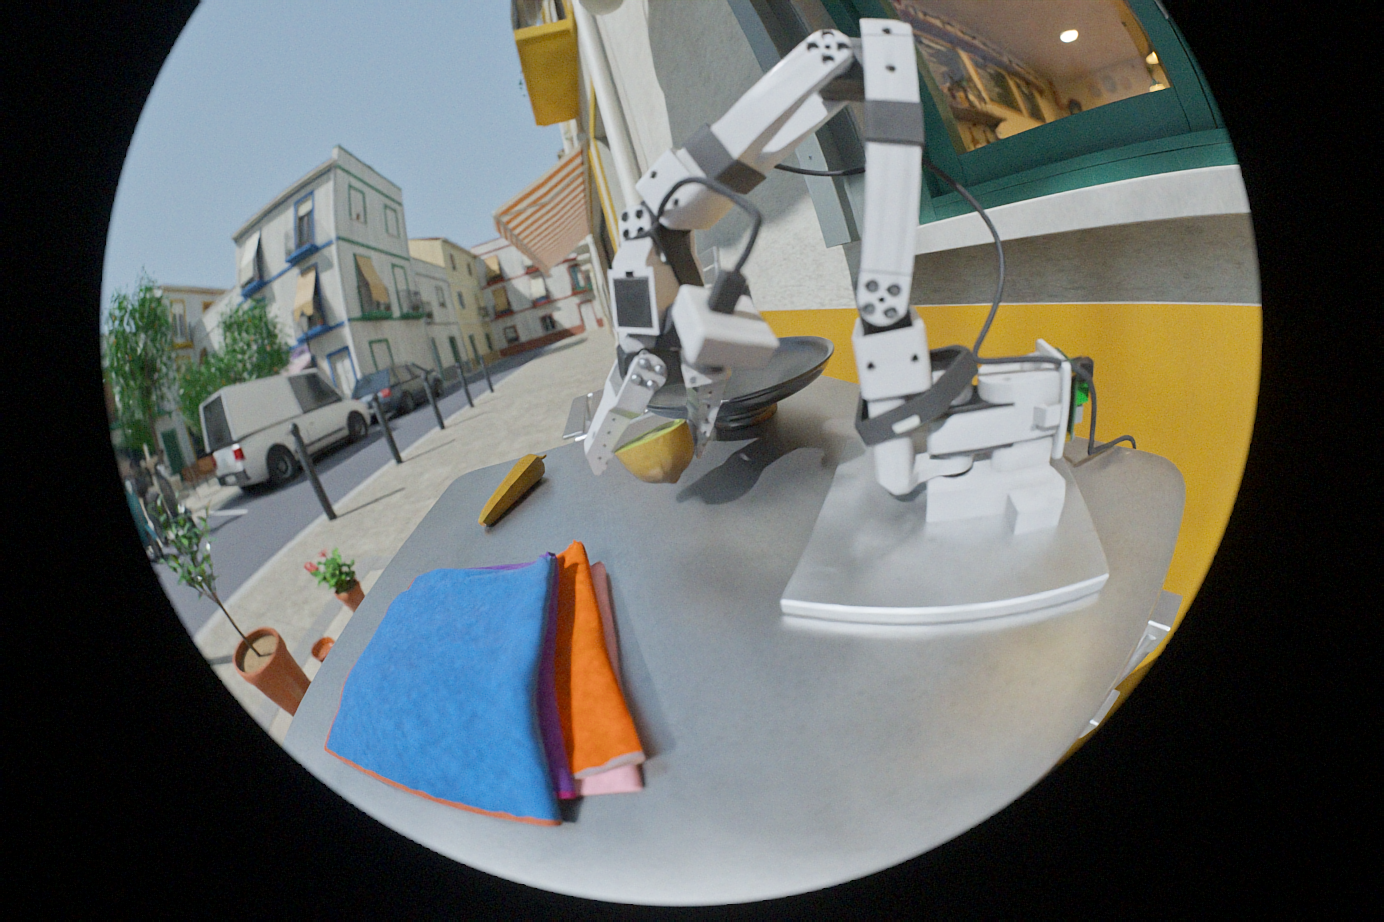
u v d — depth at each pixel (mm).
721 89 686
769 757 56
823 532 172
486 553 235
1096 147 142
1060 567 64
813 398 403
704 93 766
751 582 163
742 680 100
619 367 226
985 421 124
